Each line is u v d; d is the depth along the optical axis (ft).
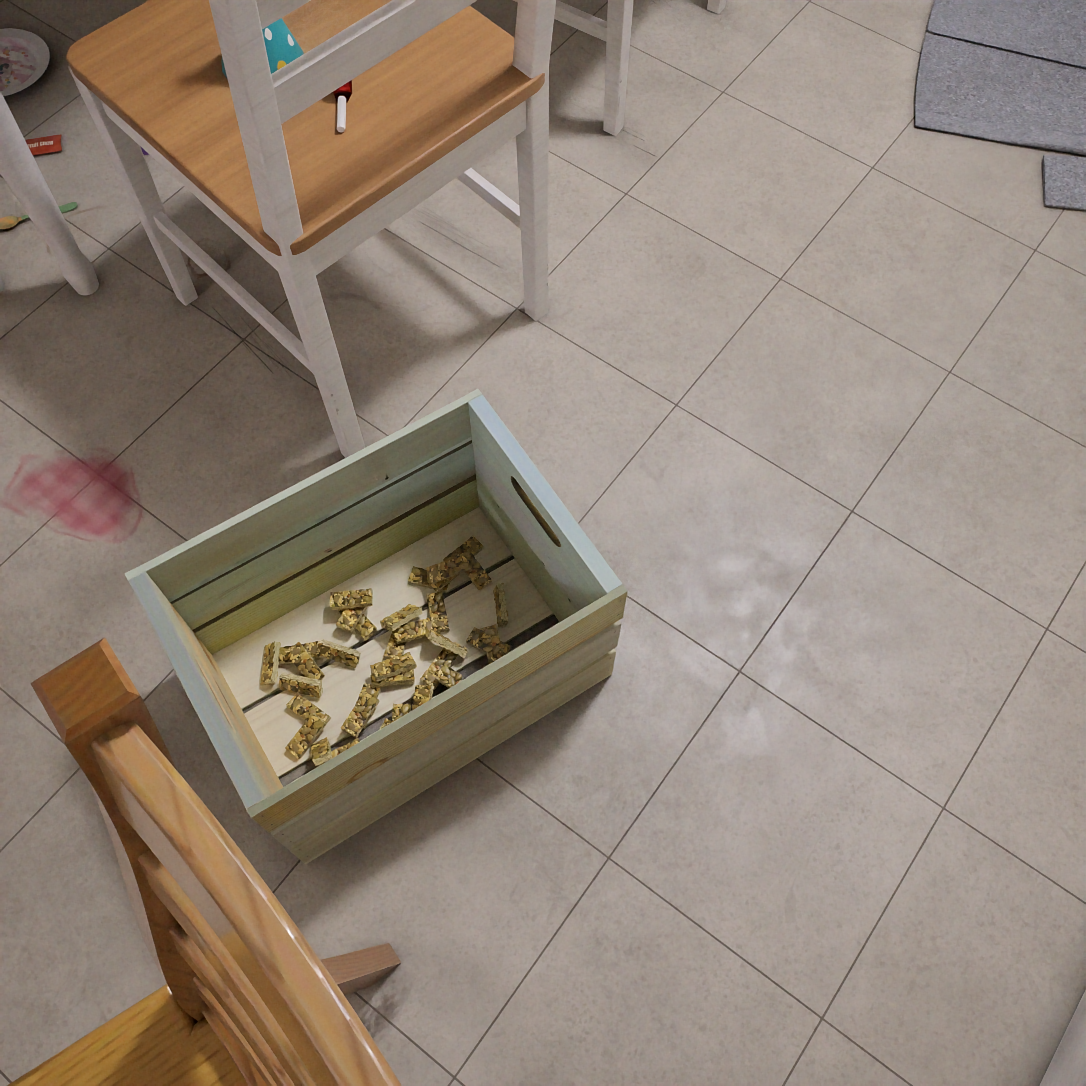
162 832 1.229
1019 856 4.306
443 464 4.462
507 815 4.368
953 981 4.098
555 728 4.531
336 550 4.574
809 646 4.701
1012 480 5.078
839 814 4.377
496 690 3.875
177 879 1.394
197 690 3.652
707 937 4.164
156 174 5.912
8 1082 3.929
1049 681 4.635
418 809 4.377
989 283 5.603
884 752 4.492
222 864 1.211
